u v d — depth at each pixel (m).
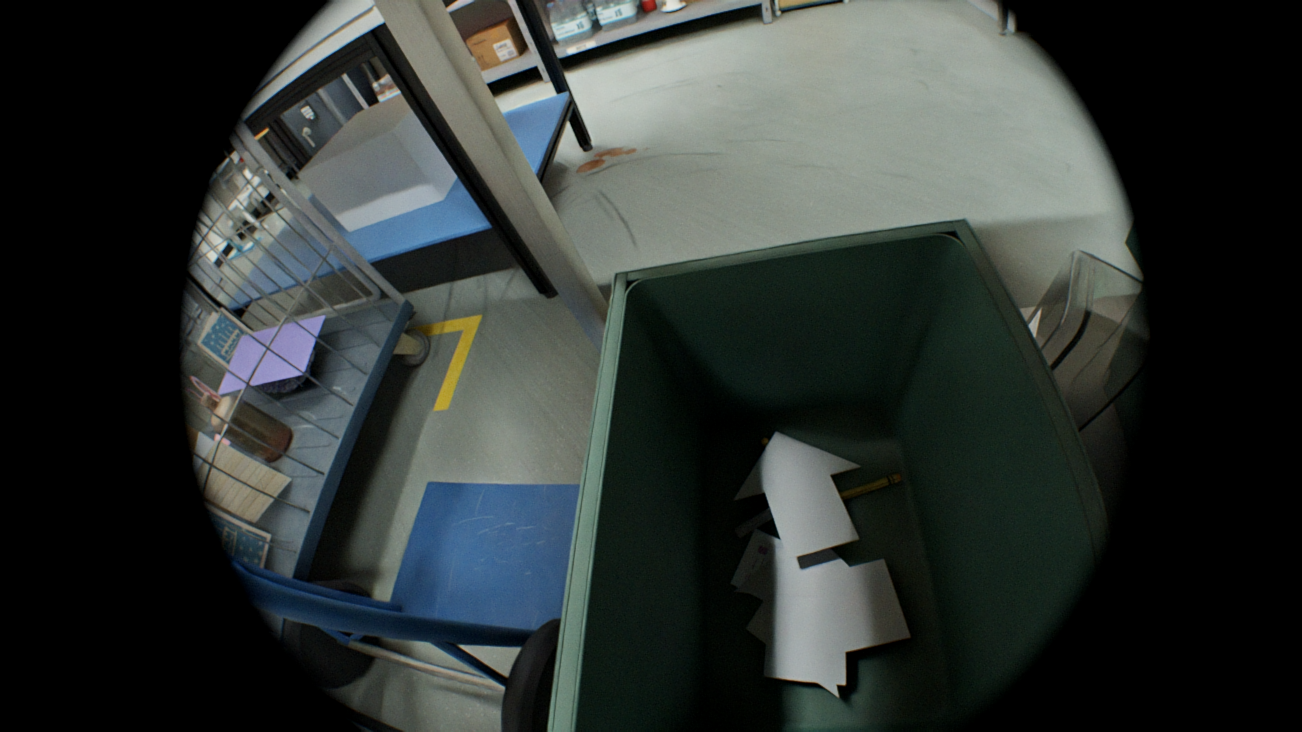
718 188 1.222
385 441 0.988
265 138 2.449
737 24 2.061
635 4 2.021
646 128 1.570
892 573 0.371
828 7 1.939
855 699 0.321
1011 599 0.238
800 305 0.378
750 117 1.423
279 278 1.207
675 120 1.549
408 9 0.253
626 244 1.181
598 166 1.486
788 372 0.446
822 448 0.458
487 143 0.342
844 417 0.471
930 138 1.120
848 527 0.382
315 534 0.691
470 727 0.583
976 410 0.292
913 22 1.629
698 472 0.455
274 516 0.715
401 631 0.354
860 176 1.095
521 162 0.377
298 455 0.793
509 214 0.402
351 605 0.316
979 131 1.089
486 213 0.908
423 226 1.082
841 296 0.366
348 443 0.798
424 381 1.074
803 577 0.382
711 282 0.366
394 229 1.129
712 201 1.193
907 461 0.418
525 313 1.122
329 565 0.822
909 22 1.636
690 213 1.187
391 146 1.002
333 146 1.088
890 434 0.446
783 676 0.333
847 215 1.021
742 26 2.024
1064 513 0.198
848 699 0.322
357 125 1.143
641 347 0.371
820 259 0.340
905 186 1.030
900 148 1.125
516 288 1.197
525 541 0.744
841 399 0.474
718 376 0.460
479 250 1.373
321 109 2.229
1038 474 0.223
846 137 1.216
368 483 0.926
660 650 0.293
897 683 0.318
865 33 1.647
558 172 1.545
